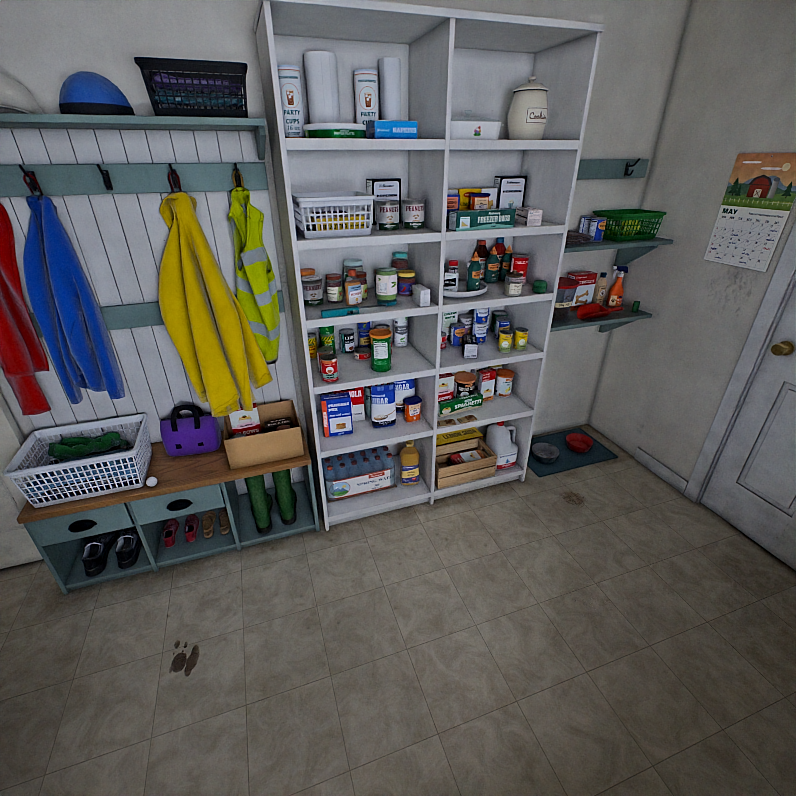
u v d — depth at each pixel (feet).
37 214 5.114
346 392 6.911
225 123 4.672
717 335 7.099
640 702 5.046
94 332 5.421
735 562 6.778
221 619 5.994
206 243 5.576
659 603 6.164
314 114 5.410
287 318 6.851
